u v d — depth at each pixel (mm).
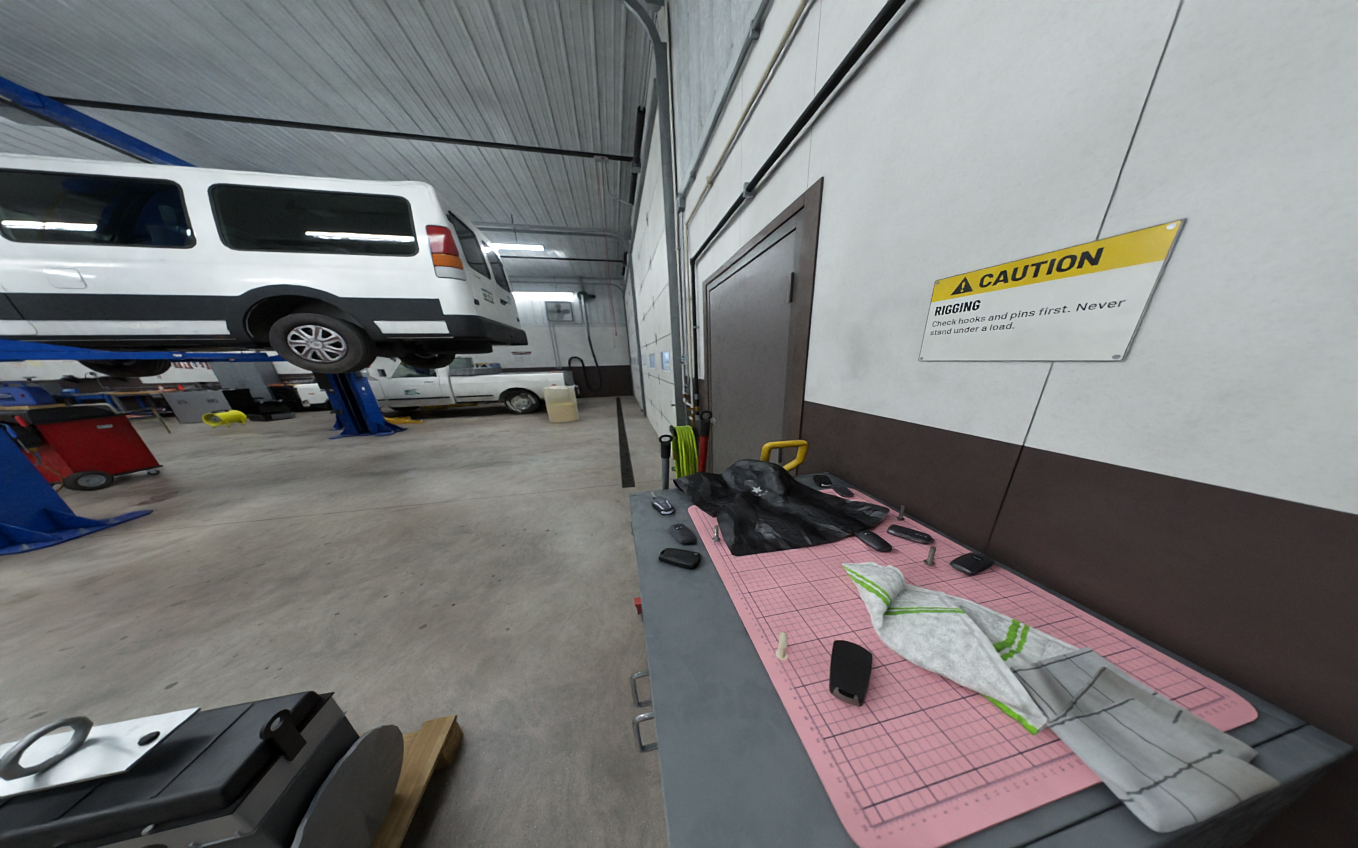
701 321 2150
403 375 7635
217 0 2180
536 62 2671
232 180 2634
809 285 960
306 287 2825
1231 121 308
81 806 504
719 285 1737
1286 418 299
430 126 3377
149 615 1596
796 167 965
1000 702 323
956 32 520
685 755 292
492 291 3839
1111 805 254
